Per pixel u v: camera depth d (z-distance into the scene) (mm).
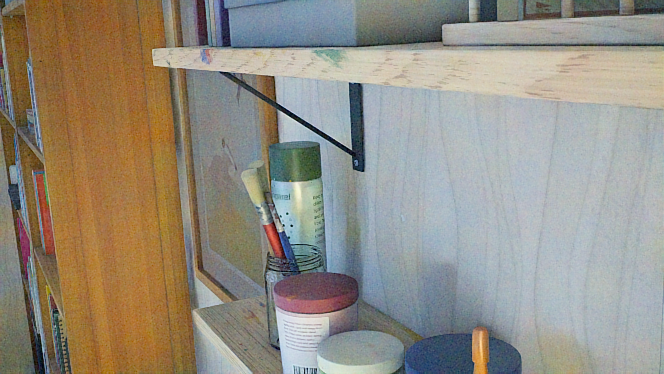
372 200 921
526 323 688
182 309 1749
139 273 1695
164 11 1668
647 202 546
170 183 1689
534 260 667
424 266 834
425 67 384
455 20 527
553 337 658
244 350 841
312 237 931
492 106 690
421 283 845
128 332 1706
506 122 675
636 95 267
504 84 331
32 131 2034
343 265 1020
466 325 776
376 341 693
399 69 407
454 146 752
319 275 780
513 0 363
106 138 1616
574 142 603
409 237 855
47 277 2012
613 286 587
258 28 634
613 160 569
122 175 1643
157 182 1676
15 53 2209
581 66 289
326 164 1025
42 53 1529
